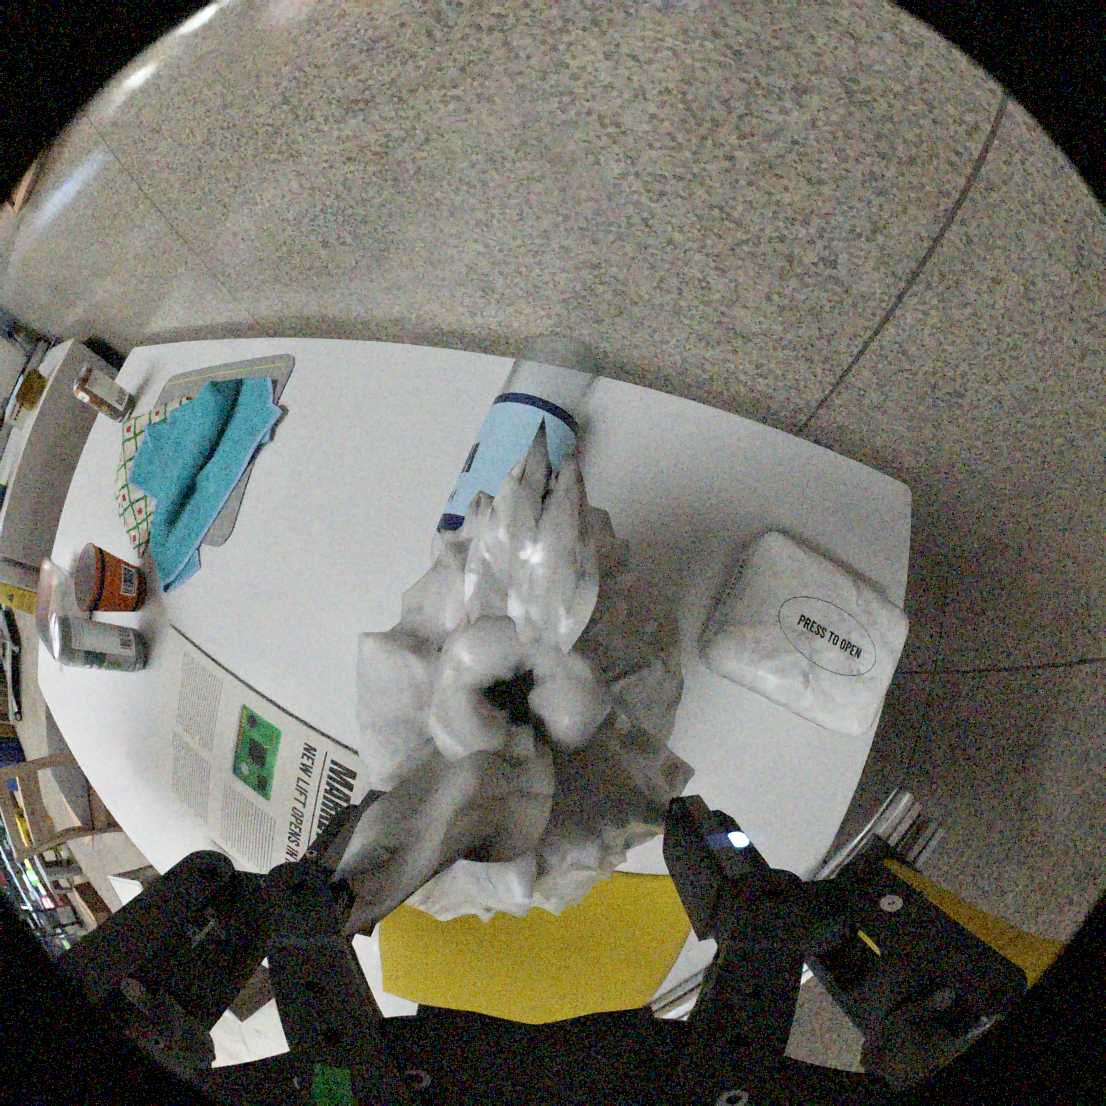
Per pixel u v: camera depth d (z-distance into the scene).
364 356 0.368
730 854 0.068
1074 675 0.136
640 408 0.327
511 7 0.061
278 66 0.072
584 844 0.091
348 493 0.334
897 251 0.129
